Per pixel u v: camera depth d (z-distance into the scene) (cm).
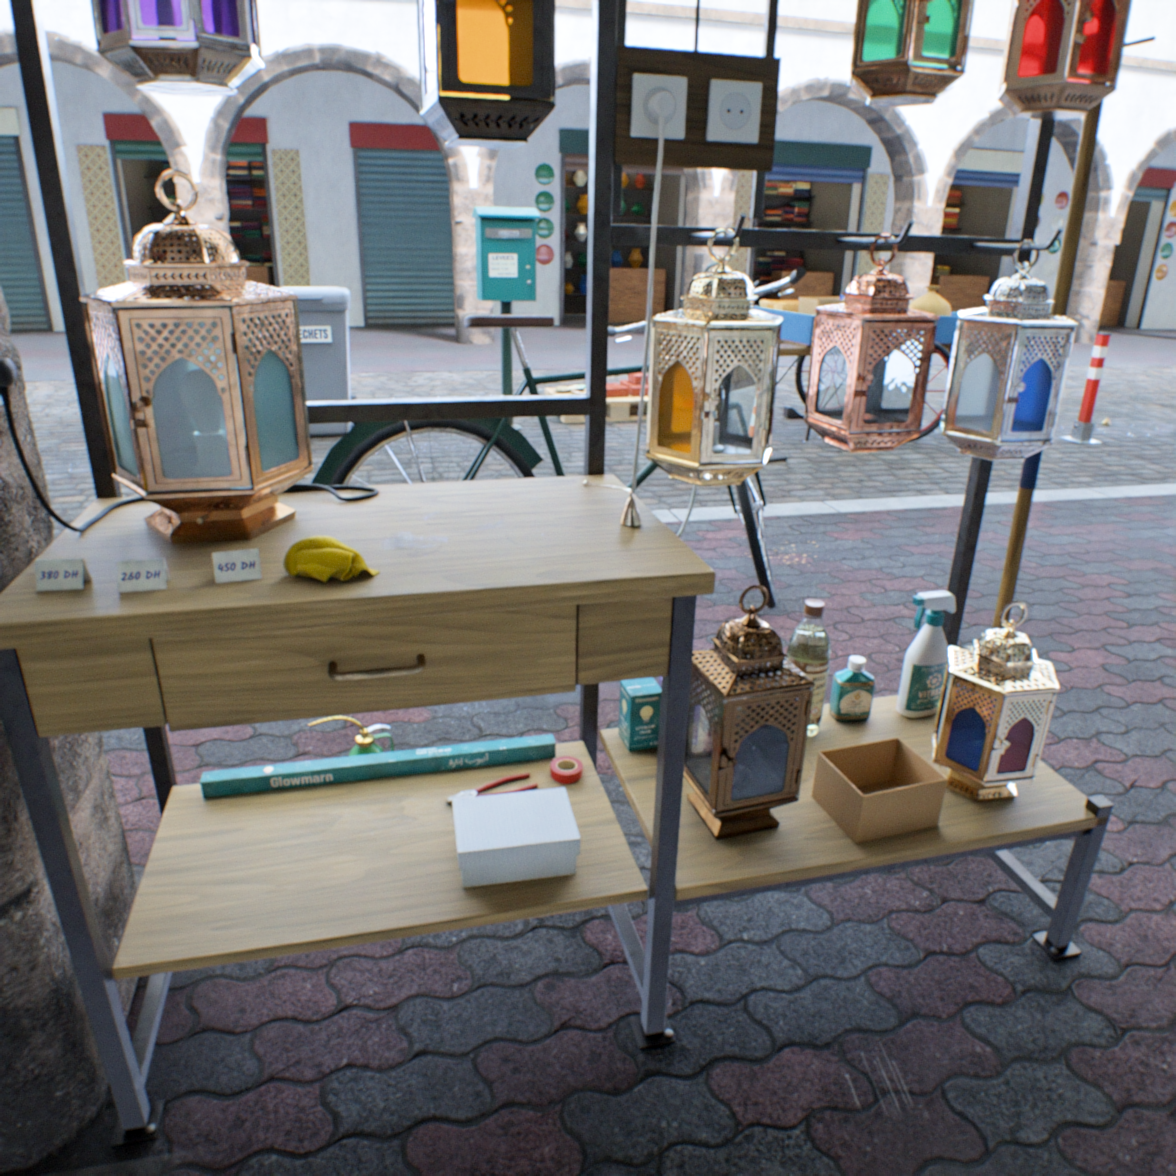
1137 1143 117.3
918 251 143.3
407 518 119.9
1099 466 505.9
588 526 118.0
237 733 214.2
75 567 93.8
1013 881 160.6
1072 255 144.7
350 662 98.1
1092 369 554.6
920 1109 122.5
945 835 134.9
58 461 468.7
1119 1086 125.8
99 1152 113.7
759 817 135.5
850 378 128.3
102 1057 110.1
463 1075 127.0
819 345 135.5
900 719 168.3
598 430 141.5
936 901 163.4
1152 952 150.8
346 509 123.4
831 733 163.1
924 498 428.7
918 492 441.2
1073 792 146.0
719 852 130.5
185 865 127.9
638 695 152.3
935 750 144.8
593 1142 117.6
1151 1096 124.1
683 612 105.9
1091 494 443.6
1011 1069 128.7
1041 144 141.3
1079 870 143.9
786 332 536.6
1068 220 143.7
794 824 137.1
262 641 94.7
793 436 564.2
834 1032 135.1
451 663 101.2
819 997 141.6
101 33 92.8
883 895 164.5
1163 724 226.3
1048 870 171.4
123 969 109.3
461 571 101.2
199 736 212.5
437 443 525.0
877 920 158.4
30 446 113.4
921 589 313.8
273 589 94.9
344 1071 127.1
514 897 123.5
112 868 132.2
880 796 130.6
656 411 127.3
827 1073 128.2
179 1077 125.0
